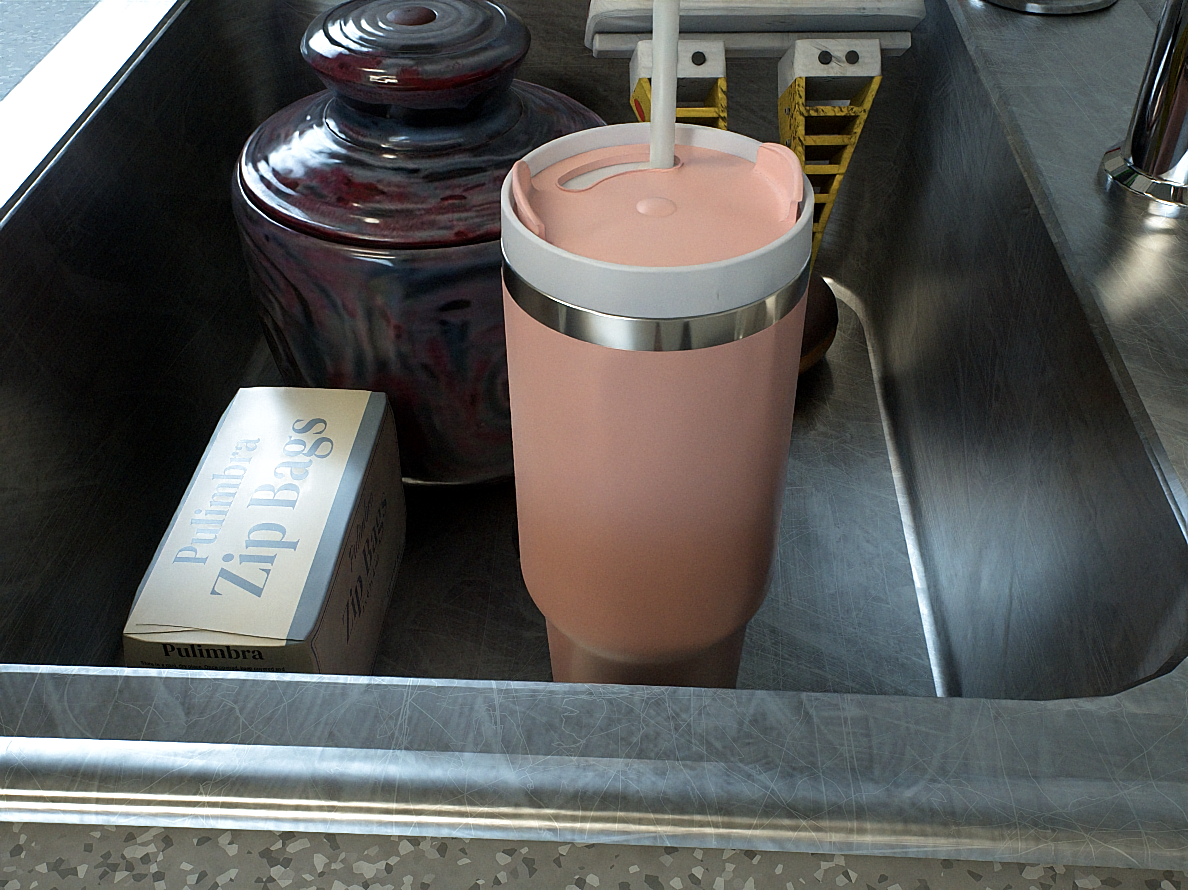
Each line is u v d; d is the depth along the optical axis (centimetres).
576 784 25.0
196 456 58.7
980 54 53.4
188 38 59.2
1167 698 26.8
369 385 52.5
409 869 24.0
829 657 50.3
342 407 50.4
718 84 41.1
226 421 49.8
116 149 51.6
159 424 54.9
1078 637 37.1
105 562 49.7
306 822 24.6
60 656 46.2
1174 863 23.9
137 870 24.0
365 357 51.5
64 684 27.2
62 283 47.0
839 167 41.8
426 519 56.7
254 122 66.2
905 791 24.8
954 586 49.8
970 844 24.0
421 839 24.5
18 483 43.7
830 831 24.2
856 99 43.1
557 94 58.3
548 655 50.5
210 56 61.8
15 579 43.3
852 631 51.4
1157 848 23.9
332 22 50.9
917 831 24.2
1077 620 37.3
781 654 50.4
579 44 65.6
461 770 25.2
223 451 48.3
